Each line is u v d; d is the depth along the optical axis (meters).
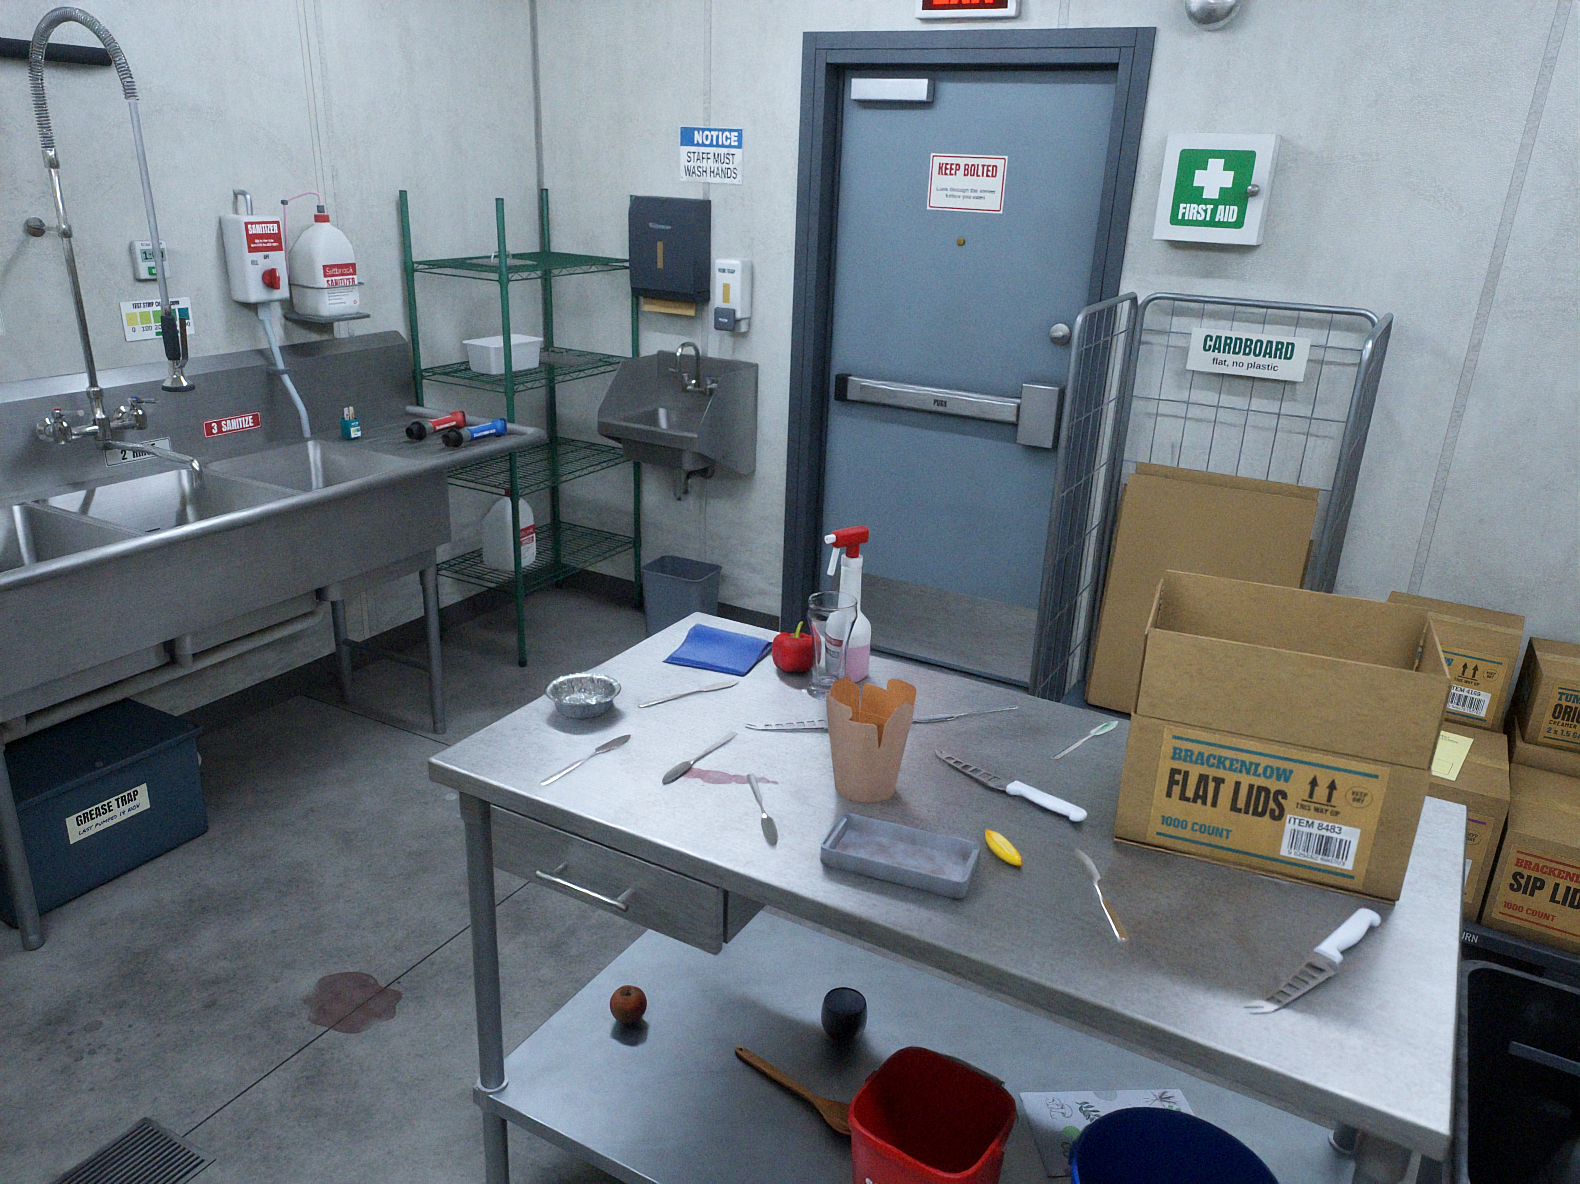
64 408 3.107
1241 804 1.594
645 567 4.482
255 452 3.538
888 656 4.502
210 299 3.462
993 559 4.183
